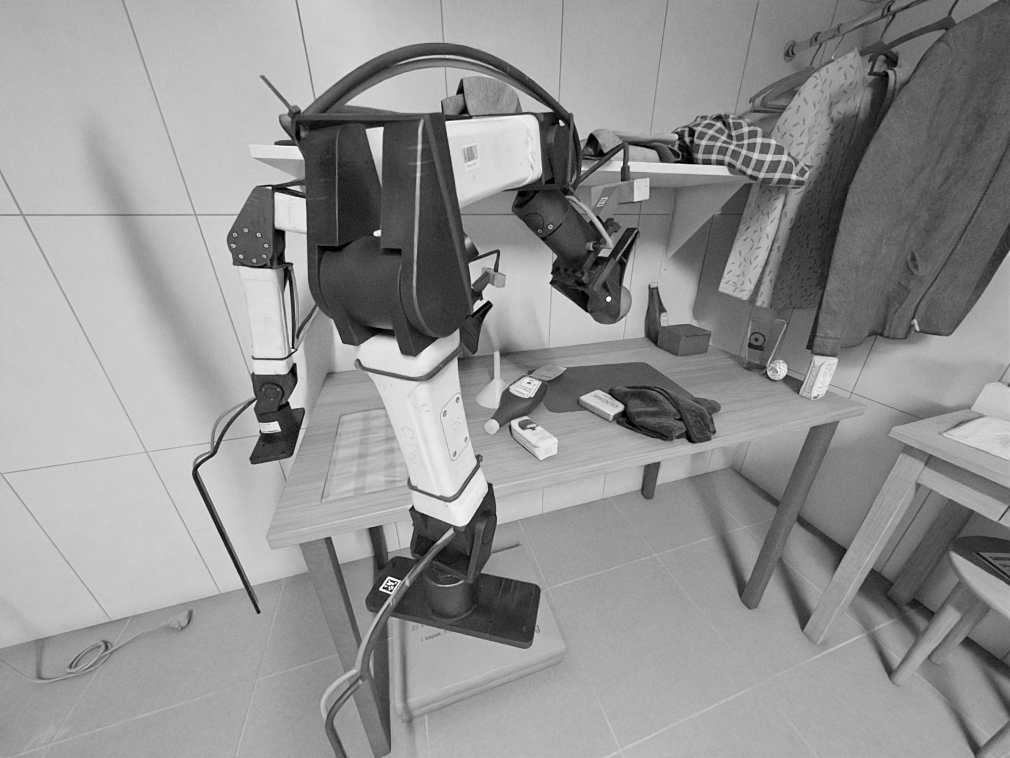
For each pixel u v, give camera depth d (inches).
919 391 45.68
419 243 7.97
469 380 40.01
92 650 43.40
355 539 53.15
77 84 27.95
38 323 32.82
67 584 42.96
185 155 31.38
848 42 45.80
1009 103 28.03
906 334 37.43
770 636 44.59
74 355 34.53
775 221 39.38
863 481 52.76
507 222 41.84
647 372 41.67
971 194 30.71
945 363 43.15
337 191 8.57
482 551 14.85
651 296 50.72
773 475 66.09
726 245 52.48
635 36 38.27
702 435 28.54
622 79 39.53
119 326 34.71
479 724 36.94
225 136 31.67
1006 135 28.64
